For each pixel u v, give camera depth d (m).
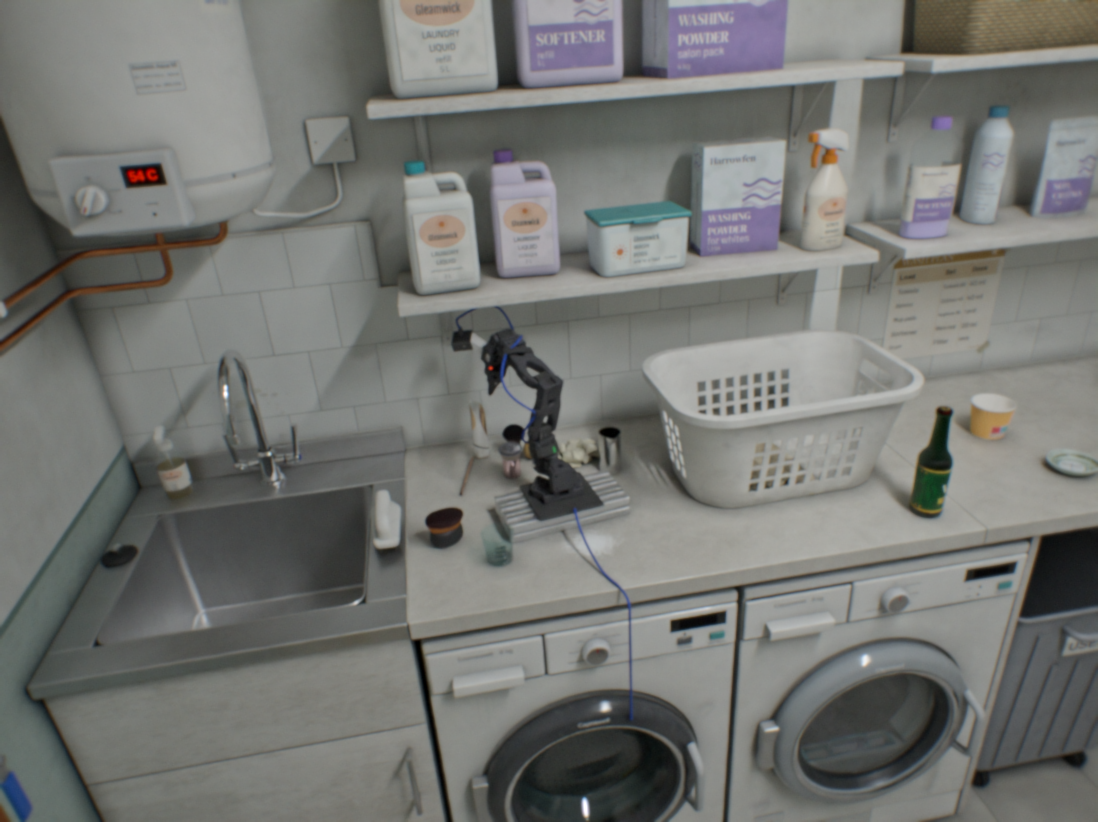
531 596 1.357
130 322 1.629
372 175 1.589
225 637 1.312
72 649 1.310
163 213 1.157
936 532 1.450
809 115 1.691
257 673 1.331
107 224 1.151
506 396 1.858
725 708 1.577
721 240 1.629
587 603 1.363
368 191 1.601
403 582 1.414
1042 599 2.115
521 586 1.383
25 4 1.035
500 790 1.500
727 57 1.440
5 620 1.220
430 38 1.329
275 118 1.511
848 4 1.602
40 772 1.261
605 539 1.493
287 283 1.650
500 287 1.535
